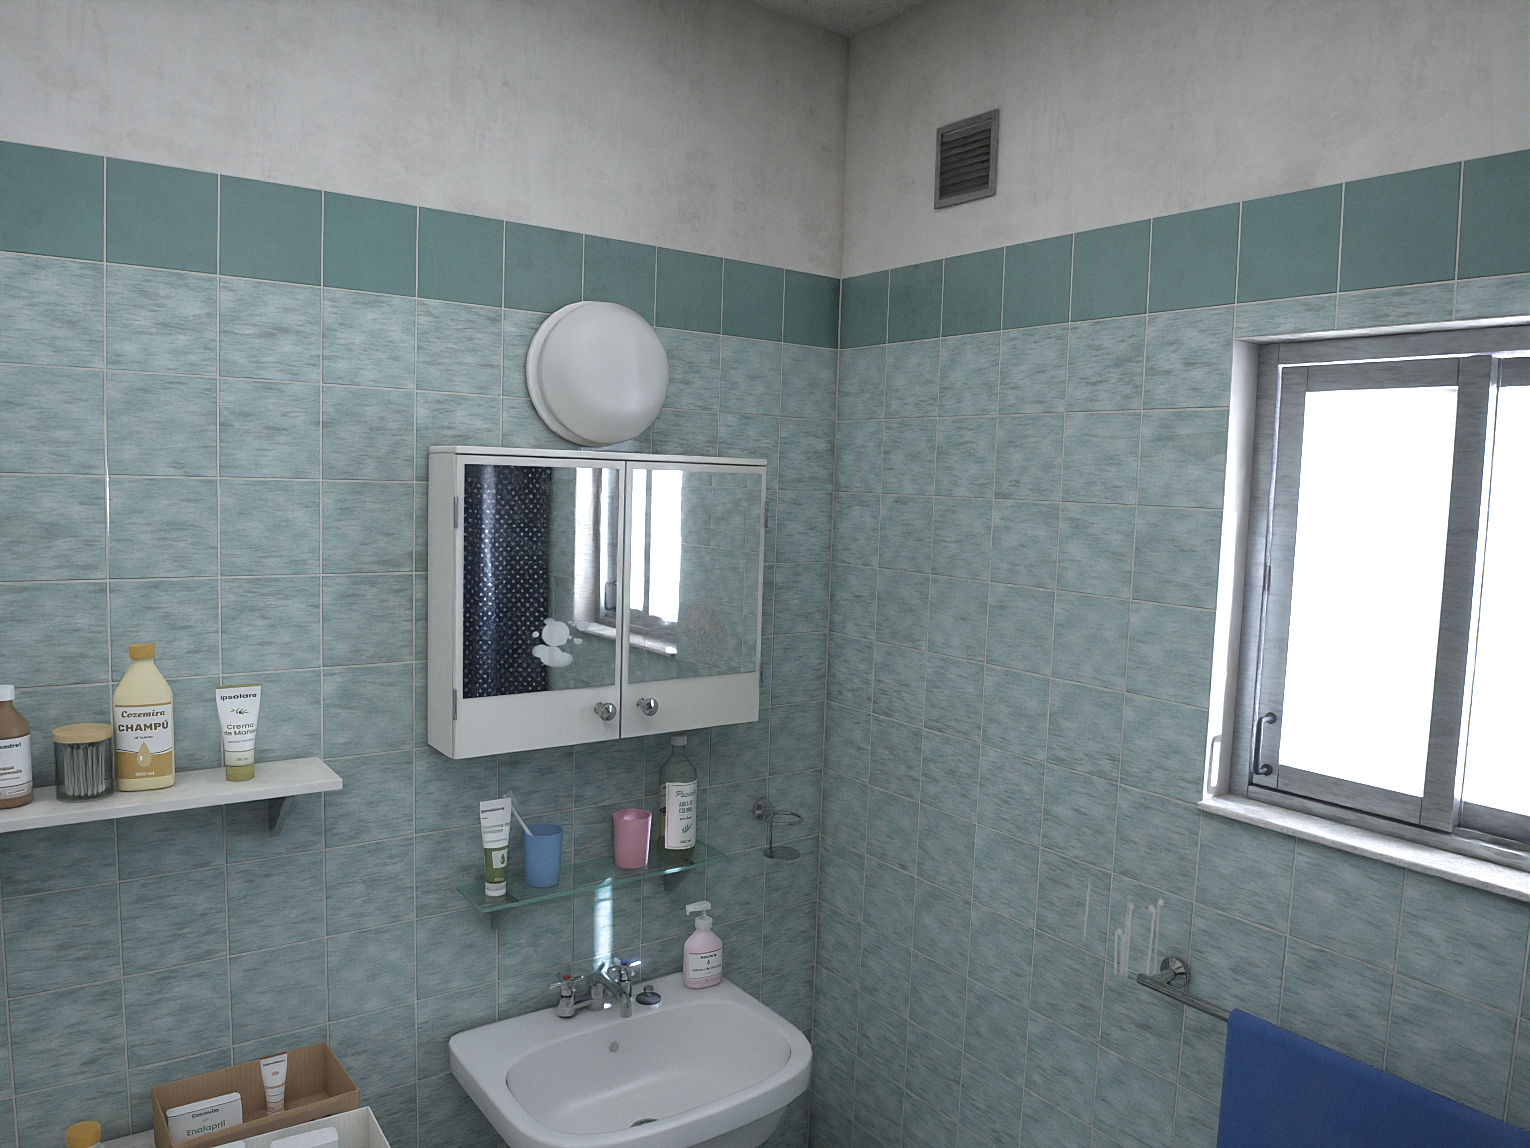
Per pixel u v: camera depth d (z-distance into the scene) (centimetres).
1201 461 159.8
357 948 177.6
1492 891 127.2
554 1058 186.4
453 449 167.2
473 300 179.6
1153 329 165.7
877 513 218.3
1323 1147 137.2
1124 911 172.6
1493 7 125.4
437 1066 187.8
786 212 215.9
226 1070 162.1
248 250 158.4
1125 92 168.4
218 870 163.6
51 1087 152.1
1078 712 179.2
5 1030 148.0
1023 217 186.0
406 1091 184.7
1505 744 137.7
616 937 207.3
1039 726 186.0
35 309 143.1
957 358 199.4
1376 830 146.8
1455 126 129.7
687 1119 164.6
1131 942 171.5
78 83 143.5
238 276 158.0
